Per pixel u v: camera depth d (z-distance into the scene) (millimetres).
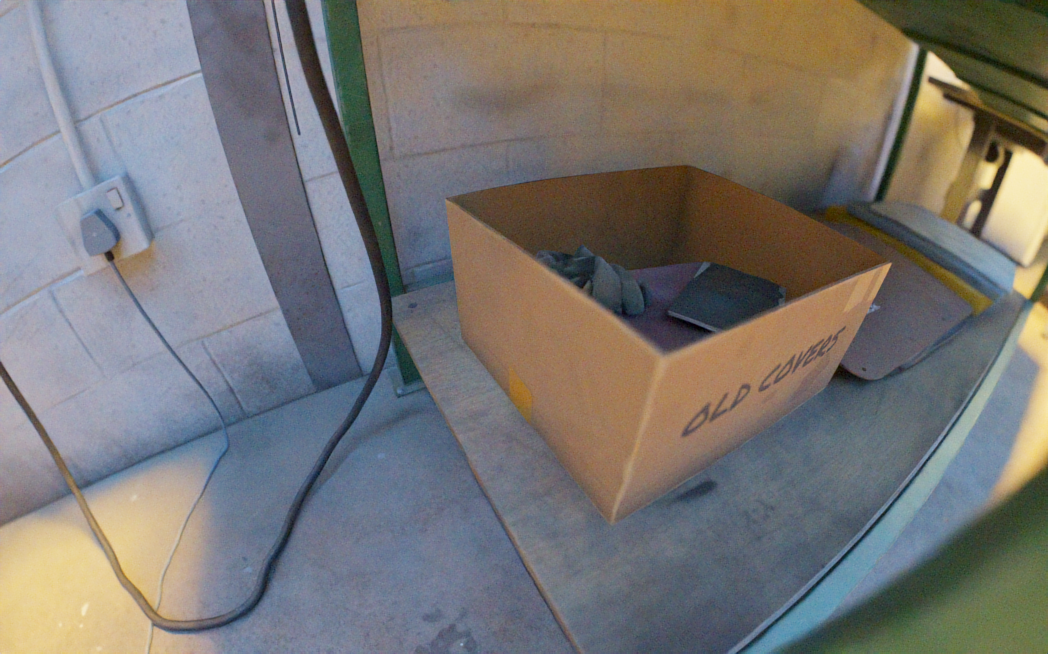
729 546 363
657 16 569
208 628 478
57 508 609
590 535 379
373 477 672
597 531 382
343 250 658
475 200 458
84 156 345
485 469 434
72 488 498
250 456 705
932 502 583
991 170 1508
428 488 656
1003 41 208
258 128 464
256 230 560
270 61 409
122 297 507
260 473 679
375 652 484
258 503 636
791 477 412
